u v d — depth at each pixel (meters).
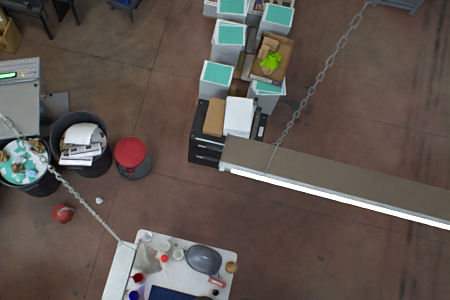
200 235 4.676
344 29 5.350
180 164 4.878
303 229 4.706
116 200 4.763
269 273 4.582
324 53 5.261
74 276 4.549
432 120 5.053
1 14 4.753
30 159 4.213
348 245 4.668
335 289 4.548
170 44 5.267
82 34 5.287
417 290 4.555
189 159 4.749
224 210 4.749
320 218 4.740
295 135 4.984
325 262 4.618
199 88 4.712
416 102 5.109
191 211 4.742
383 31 5.349
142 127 4.986
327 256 4.635
